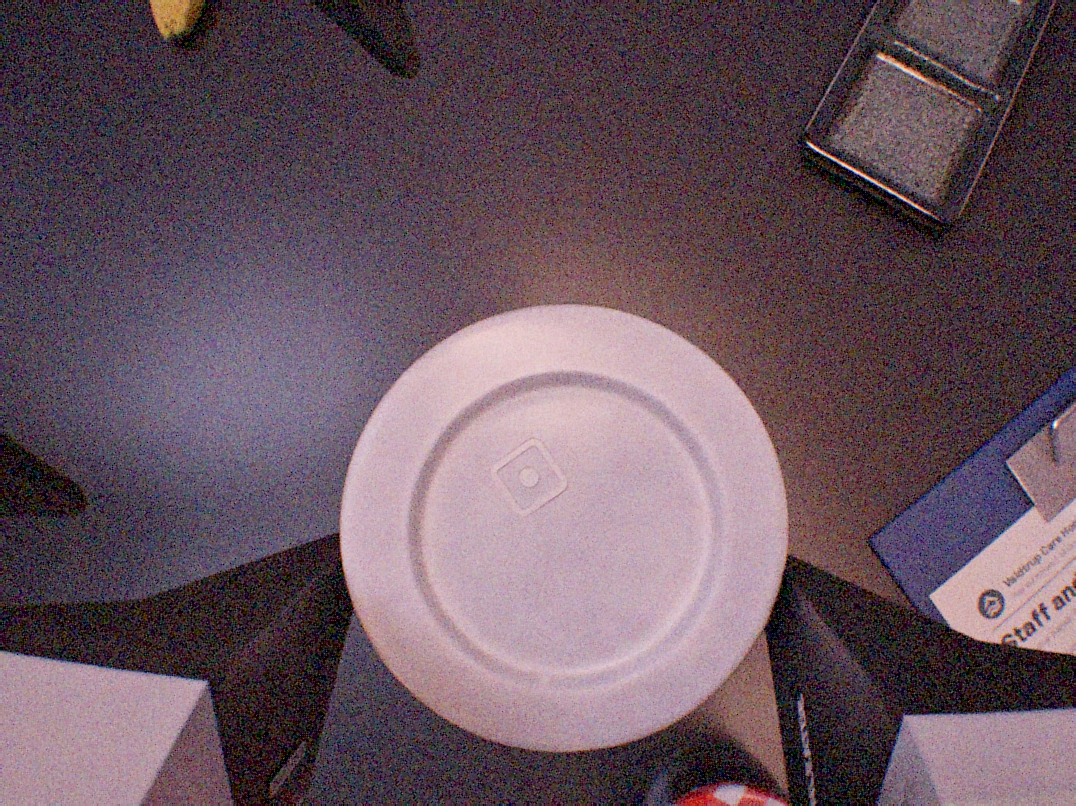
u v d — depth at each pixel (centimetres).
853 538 35.1
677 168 38.4
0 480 11.1
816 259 37.1
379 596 11.5
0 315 40.8
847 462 35.7
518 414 11.9
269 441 38.2
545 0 40.4
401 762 35.5
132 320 39.9
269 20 41.8
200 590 10.2
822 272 37.0
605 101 39.2
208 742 7.6
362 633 36.5
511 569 11.8
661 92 39.1
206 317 39.5
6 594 38.4
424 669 11.5
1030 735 7.1
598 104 39.2
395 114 40.2
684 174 38.3
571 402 11.9
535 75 39.8
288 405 38.4
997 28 36.8
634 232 38.1
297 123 40.6
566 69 39.7
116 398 39.3
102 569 38.1
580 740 11.5
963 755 6.9
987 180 36.9
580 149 39.0
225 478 38.1
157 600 9.7
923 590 34.1
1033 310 35.8
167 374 39.2
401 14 12.3
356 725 35.9
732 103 38.6
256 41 41.7
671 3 39.8
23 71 43.2
